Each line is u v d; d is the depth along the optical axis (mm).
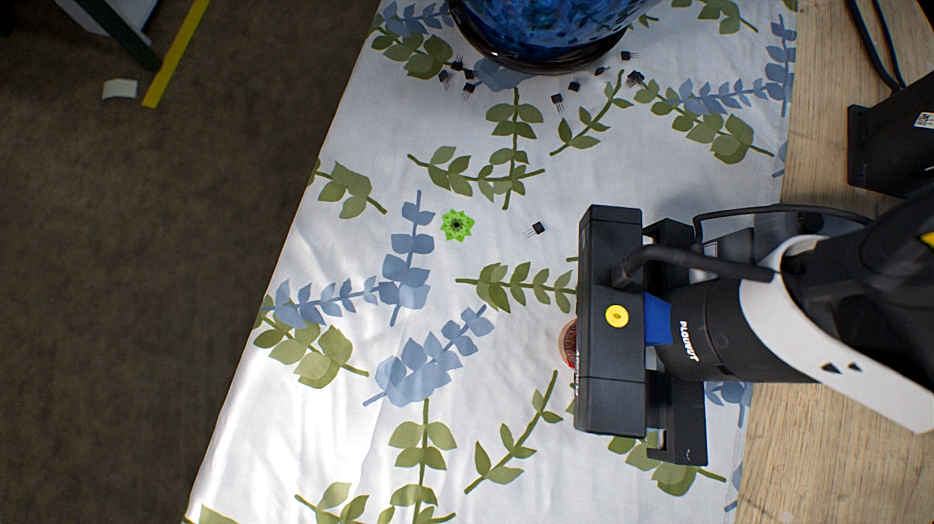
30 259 1160
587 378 203
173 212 1196
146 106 1266
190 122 1257
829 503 324
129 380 1097
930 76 327
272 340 340
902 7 429
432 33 405
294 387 335
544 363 342
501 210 369
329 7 1351
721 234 368
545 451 328
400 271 356
